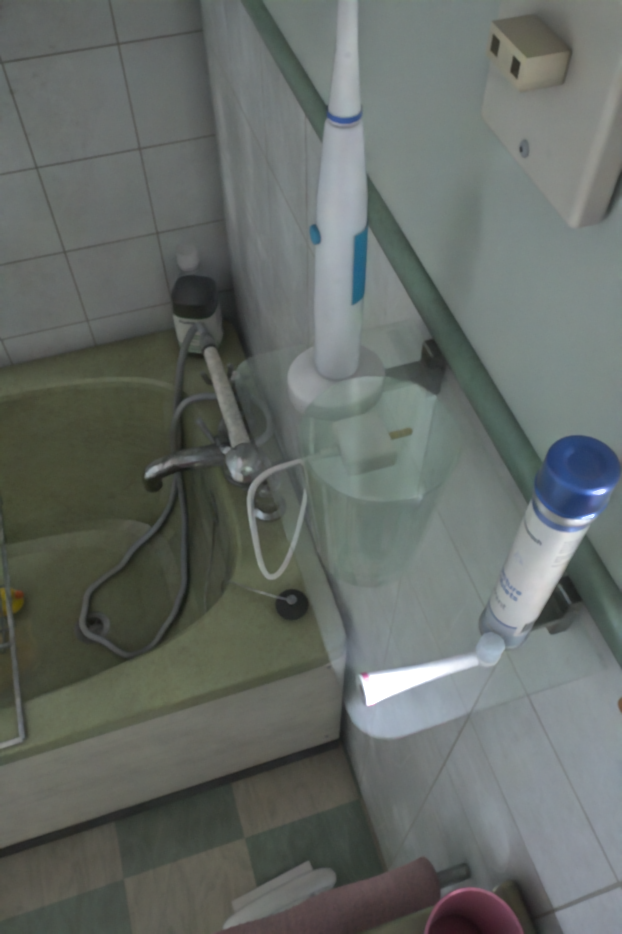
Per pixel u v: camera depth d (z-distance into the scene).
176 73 1.072
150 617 1.536
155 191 1.206
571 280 0.336
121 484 1.576
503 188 0.372
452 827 0.818
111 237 1.247
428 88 0.423
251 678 1.050
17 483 1.524
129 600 1.561
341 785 1.489
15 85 1.020
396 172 0.500
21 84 1.021
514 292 0.388
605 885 0.467
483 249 0.409
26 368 1.380
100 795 1.308
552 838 0.535
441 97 0.411
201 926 1.355
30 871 1.407
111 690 1.040
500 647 0.370
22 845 1.393
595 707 0.419
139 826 1.450
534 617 0.359
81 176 1.149
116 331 1.406
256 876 1.399
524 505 0.441
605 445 0.278
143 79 1.064
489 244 0.401
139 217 1.234
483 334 0.436
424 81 0.426
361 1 0.483
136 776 1.286
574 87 0.272
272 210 0.903
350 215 0.367
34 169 1.118
